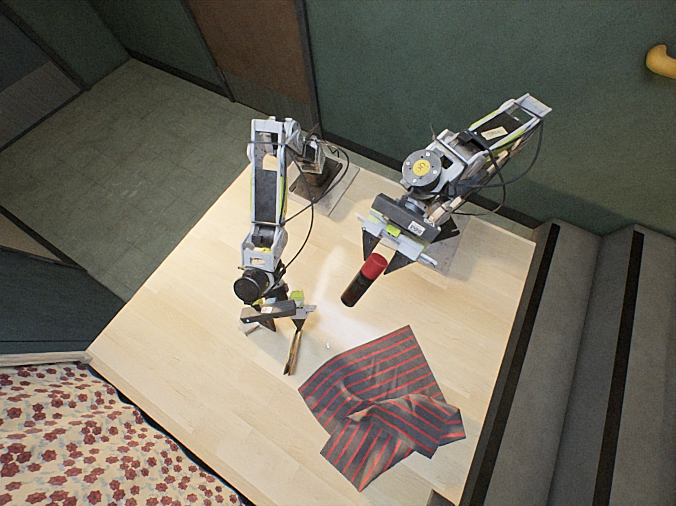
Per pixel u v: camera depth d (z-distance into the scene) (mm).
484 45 935
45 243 1553
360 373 662
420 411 613
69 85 2099
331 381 655
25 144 1974
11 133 1942
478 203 1640
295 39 1314
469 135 414
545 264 1311
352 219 846
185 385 660
